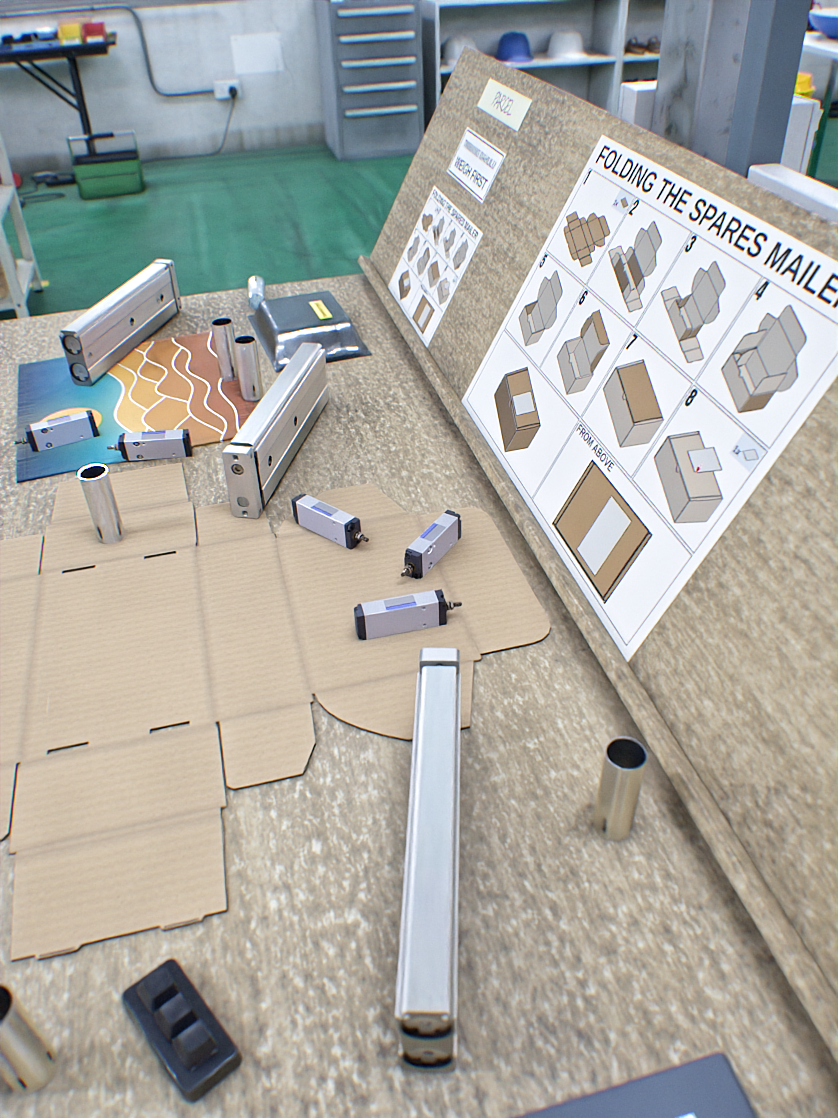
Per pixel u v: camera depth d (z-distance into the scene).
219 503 0.869
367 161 4.963
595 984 0.489
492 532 0.819
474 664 0.690
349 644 0.707
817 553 0.525
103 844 0.565
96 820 0.580
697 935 0.509
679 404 0.660
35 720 0.650
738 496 0.589
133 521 0.849
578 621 0.686
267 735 0.634
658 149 0.750
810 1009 0.447
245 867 0.553
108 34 4.582
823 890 0.474
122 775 0.609
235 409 1.020
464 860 0.554
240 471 0.815
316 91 5.163
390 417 1.001
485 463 0.864
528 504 0.810
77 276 3.647
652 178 0.748
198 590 0.765
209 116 5.094
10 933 0.520
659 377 0.686
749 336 0.611
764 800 0.520
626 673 0.635
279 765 0.613
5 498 0.892
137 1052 0.465
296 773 0.607
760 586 0.558
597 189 0.820
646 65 5.515
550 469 0.791
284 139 5.277
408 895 0.464
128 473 0.917
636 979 0.490
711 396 0.631
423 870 0.466
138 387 1.071
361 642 0.708
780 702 0.525
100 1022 0.478
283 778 0.605
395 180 4.636
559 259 0.854
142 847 0.563
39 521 0.858
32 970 0.502
